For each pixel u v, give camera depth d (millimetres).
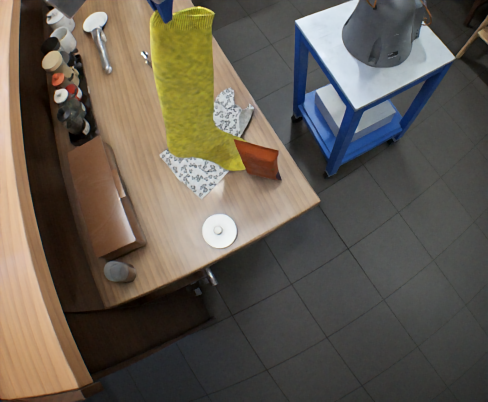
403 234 1330
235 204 653
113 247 542
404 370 955
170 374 994
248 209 646
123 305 590
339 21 1092
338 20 1095
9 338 206
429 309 1109
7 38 465
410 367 959
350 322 1122
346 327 1110
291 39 2017
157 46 333
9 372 179
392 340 1049
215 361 1041
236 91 811
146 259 585
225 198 661
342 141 1105
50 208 554
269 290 1231
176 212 645
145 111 790
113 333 491
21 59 729
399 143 1593
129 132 757
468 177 1449
